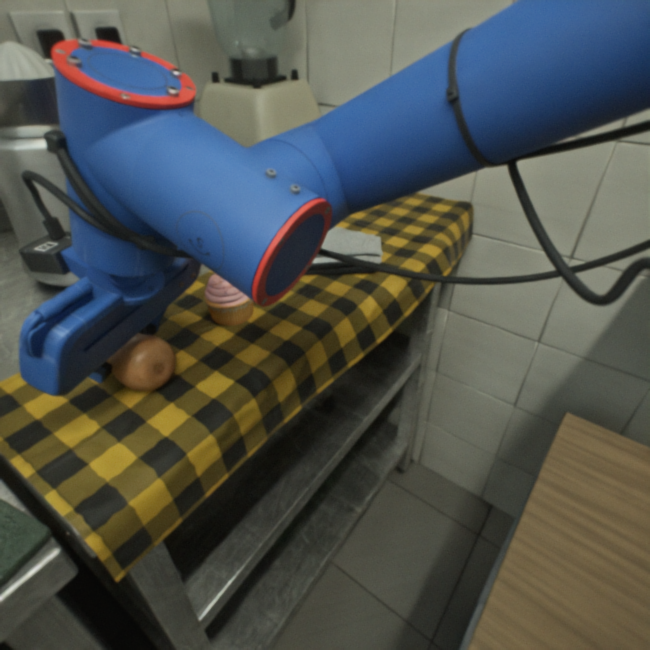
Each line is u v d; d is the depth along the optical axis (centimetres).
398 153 27.4
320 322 55.3
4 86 47.1
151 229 32.0
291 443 84.2
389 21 79.6
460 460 127.5
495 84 22.8
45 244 39.0
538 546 48.6
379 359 103.0
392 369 100.2
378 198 31.3
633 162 68.8
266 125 76.1
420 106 25.5
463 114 24.3
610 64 20.2
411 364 101.5
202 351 51.2
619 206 72.6
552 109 22.4
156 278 39.8
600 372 88.7
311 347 52.6
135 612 93.6
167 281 43.6
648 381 84.2
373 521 125.3
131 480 37.8
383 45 82.3
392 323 62.2
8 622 32.2
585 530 50.0
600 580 45.9
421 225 77.8
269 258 24.3
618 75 20.4
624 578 46.1
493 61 22.7
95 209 28.7
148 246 31.4
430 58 25.7
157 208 26.4
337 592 111.1
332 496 113.2
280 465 80.4
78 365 35.5
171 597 52.9
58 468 39.0
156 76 28.3
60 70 24.9
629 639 42.0
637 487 54.1
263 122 76.0
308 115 82.6
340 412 90.2
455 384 113.6
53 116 50.2
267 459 81.4
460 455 126.4
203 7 95.1
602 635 42.2
